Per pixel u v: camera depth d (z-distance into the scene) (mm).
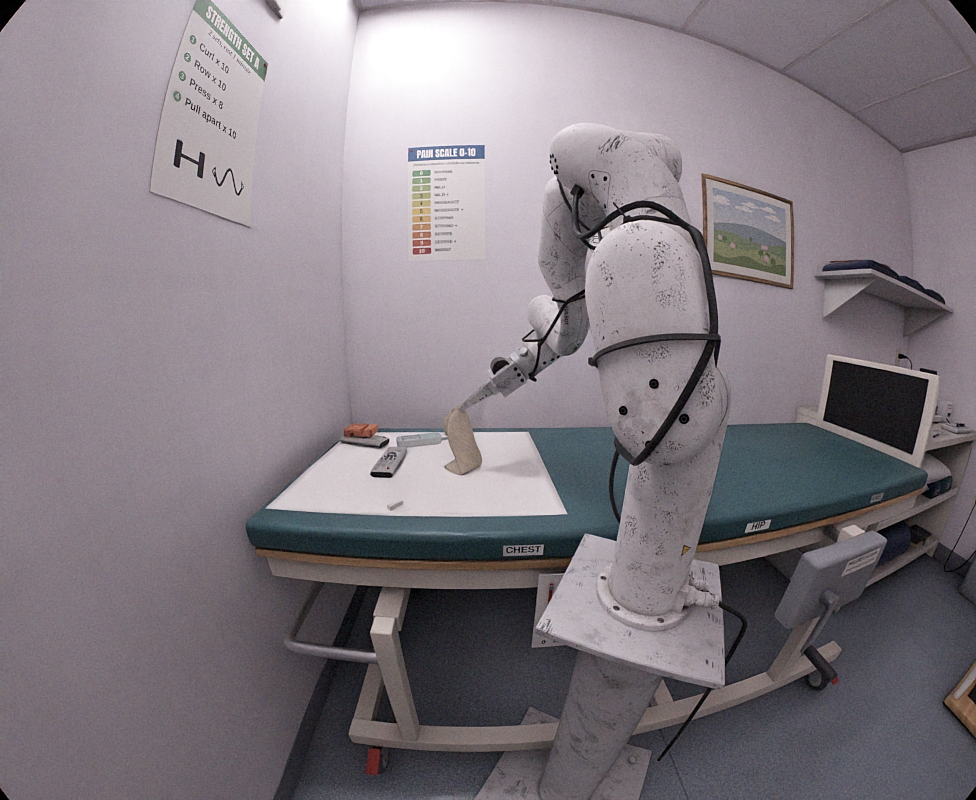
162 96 270
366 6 812
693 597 328
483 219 1093
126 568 303
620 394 253
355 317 1170
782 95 907
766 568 1305
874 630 748
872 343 1215
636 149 262
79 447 253
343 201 1062
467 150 1027
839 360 975
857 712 490
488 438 1018
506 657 1025
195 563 446
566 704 456
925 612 672
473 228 1100
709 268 218
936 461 779
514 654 1037
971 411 781
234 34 347
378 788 568
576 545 547
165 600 362
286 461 788
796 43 646
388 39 885
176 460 431
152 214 335
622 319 239
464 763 661
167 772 227
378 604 567
